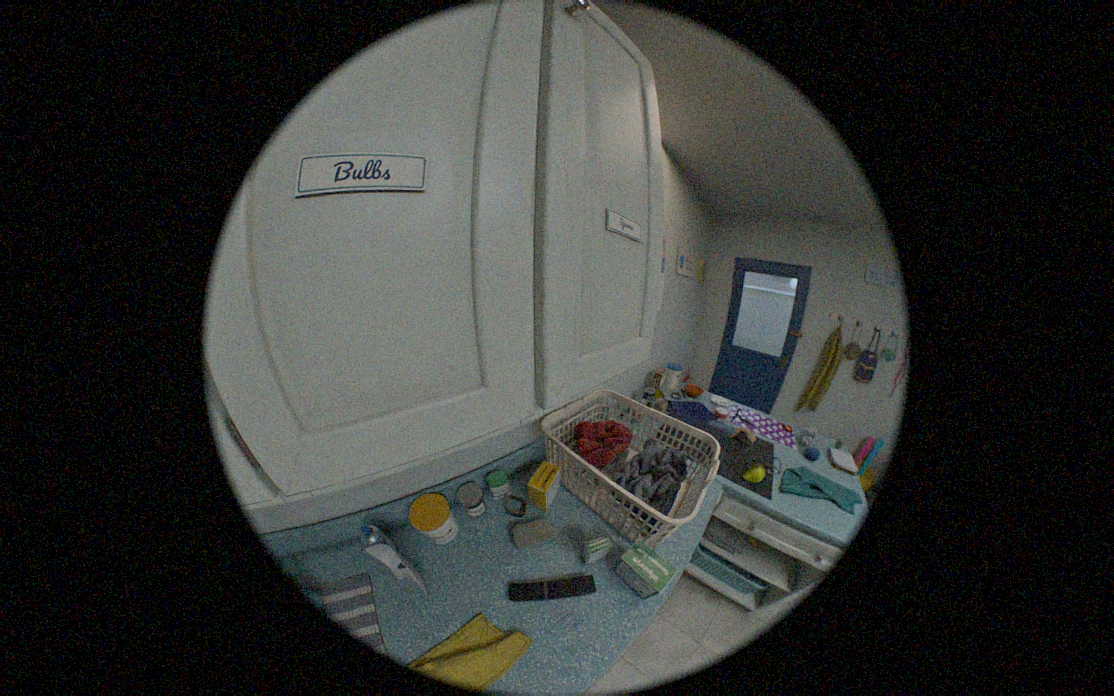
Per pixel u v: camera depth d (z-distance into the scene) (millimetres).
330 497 280
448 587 272
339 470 101
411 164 91
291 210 52
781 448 608
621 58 148
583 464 476
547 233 179
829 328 972
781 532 333
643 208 272
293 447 75
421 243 117
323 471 92
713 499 490
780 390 1432
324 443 93
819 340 1066
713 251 1765
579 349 260
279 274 60
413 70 56
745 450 658
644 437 836
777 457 570
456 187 121
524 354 199
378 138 70
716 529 631
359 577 209
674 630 404
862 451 592
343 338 98
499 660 132
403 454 139
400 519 395
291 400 78
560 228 185
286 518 180
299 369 80
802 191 639
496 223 145
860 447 657
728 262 1670
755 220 1322
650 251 309
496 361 181
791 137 338
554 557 384
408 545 346
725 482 540
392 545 301
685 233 1185
